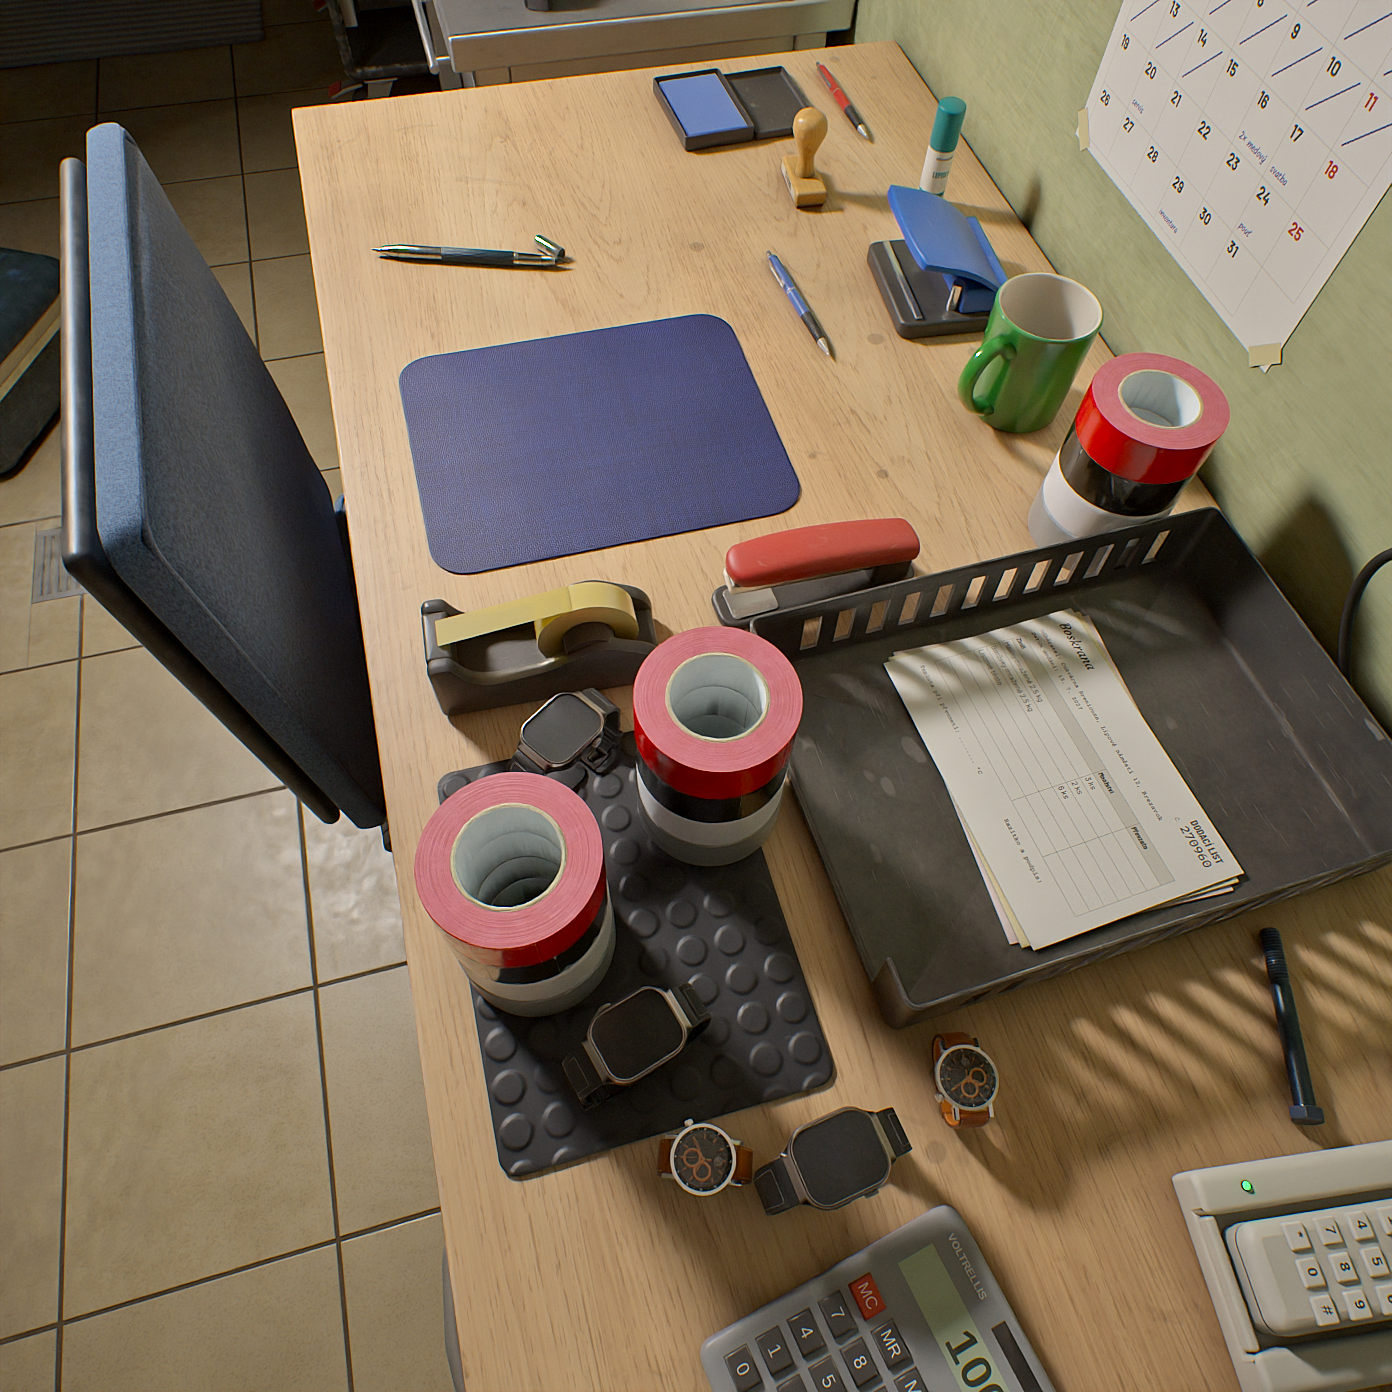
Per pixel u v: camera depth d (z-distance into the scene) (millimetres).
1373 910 619
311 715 756
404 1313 1129
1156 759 657
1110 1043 572
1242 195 697
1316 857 631
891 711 672
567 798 491
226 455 710
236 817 1419
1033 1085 559
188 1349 1105
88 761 1453
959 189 976
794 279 899
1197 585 727
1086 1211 528
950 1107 545
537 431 791
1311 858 630
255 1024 1279
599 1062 496
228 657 645
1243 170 691
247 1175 1192
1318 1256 482
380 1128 1223
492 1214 517
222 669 652
